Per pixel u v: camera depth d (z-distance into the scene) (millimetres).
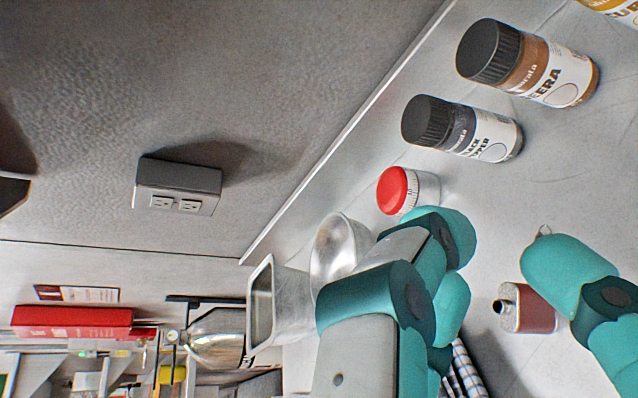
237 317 1222
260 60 453
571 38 384
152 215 763
